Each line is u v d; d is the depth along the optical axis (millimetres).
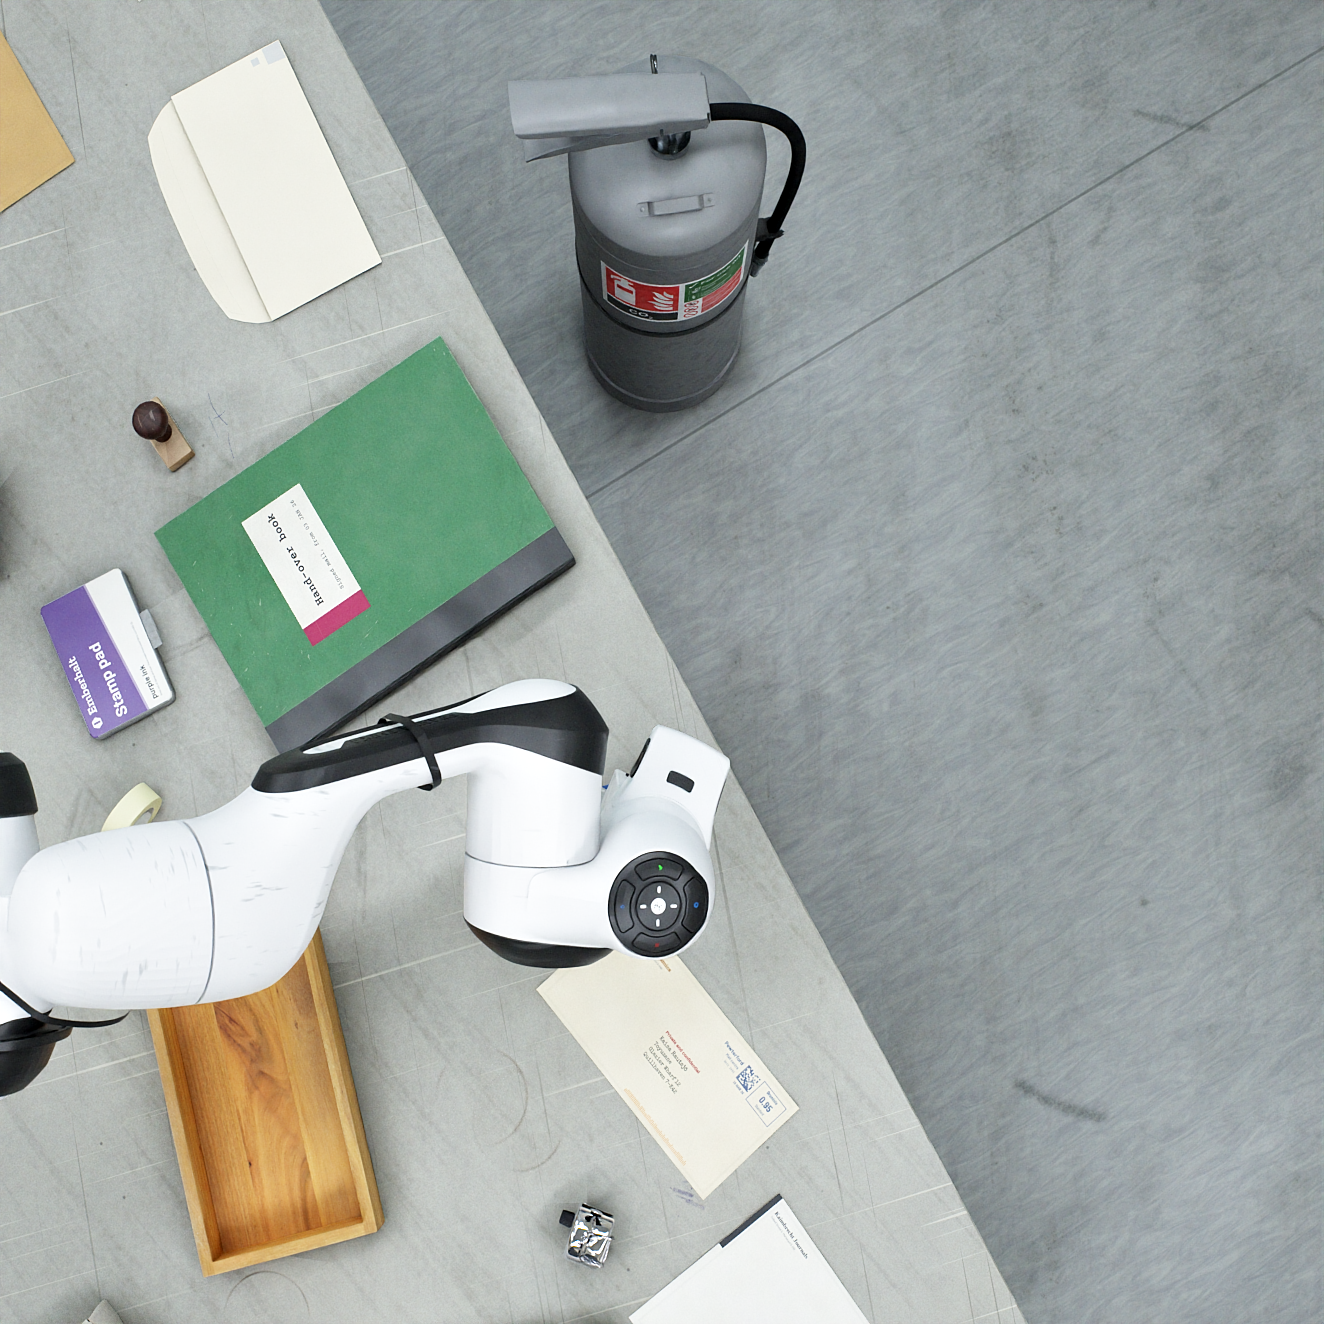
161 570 1657
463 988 1618
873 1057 1610
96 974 1126
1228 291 2475
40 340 1679
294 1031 1605
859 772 2414
